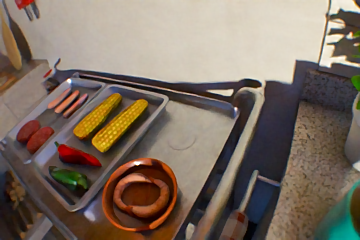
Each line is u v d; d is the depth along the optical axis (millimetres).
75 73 776
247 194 362
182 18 411
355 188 164
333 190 242
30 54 1007
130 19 481
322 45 298
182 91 585
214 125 471
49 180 426
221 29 386
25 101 899
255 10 322
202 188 347
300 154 297
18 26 841
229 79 469
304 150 300
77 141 515
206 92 539
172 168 409
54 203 390
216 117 488
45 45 824
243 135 325
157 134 483
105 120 554
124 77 682
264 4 306
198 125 480
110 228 337
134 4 440
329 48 287
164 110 527
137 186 386
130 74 652
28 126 588
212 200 259
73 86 749
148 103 566
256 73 418
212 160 405
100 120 517
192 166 404
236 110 460
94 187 365
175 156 429
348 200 148
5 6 765
